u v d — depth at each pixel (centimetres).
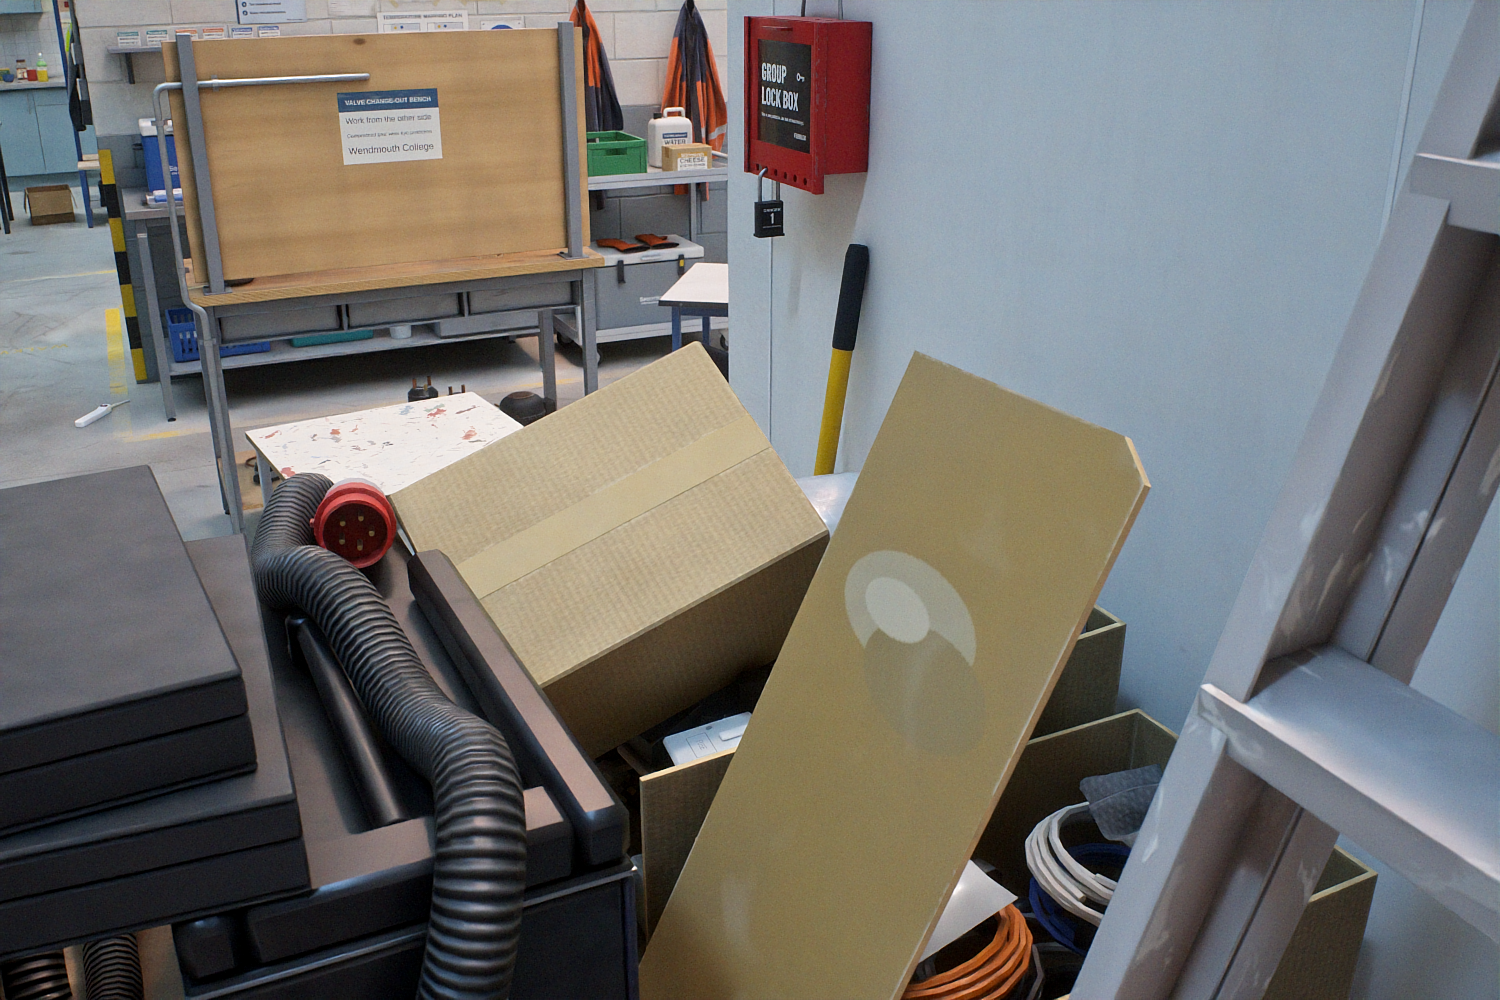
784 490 120.8
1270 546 61.7
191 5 571.4
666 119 639.9
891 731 87.4
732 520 119.7
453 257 425.6
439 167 414.0
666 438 124.7
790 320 188.8
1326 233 101.9
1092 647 120.6
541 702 87.3
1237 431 114.0
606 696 121.2
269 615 109.5
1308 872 70.0
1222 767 67.1
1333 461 59.2
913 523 91.0
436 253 422.9
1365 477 63.4
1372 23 94.9
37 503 86.7
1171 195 116.5
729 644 125.9
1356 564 65.6
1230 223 110.8
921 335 157.9
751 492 121.0
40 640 69.2
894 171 157.4
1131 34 117.7
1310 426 60.5
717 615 119.9
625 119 671.5
